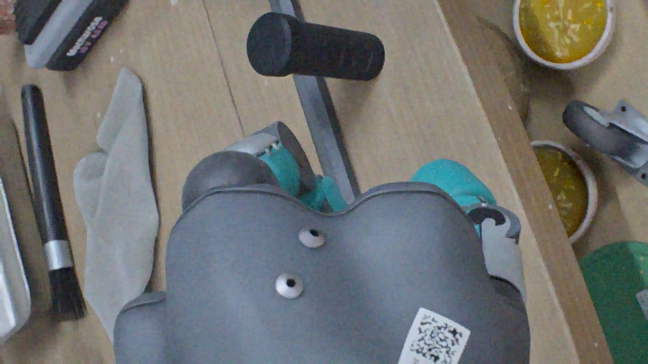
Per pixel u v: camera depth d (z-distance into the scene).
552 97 1.130
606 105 1.072
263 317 0.156
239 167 0.185
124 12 0.630
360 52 0.432
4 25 0.718
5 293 0.790
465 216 0.184
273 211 0.174
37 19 0.610
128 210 0.614
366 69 0.441
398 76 0.443
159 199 0.599
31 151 0.703
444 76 0.422
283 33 0.389
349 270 0.169
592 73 1.085
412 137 0.437
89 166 0.626
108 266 0.627
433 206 0.176
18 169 0.747
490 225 0.239
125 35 0.629
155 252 0.605
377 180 0.455
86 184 0.612
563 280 0.392
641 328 0.878
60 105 0.707
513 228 0.240
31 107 0.714
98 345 0.673
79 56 0.661
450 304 0.167
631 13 1.038
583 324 0.389
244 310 0.157
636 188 1.044
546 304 0.383
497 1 1.186
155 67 0.600
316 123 0.463
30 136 0.707
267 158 0.200
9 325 0.778
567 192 1.057
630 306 0.888
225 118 0.543
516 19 1.098
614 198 1.067
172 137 0.586
